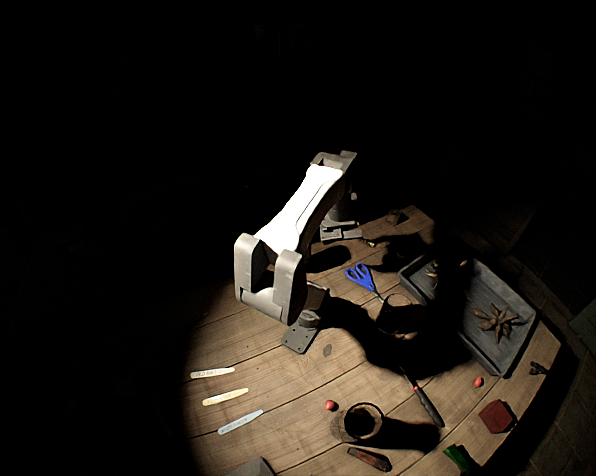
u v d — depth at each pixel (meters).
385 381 0.520
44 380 0.418
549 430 0.654
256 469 0.362
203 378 0.532
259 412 0.473
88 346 0.551
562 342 1.077
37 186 2.143
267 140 1.609
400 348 0.583
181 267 1.836
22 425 0.211
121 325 0.625
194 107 2.954
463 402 0.442
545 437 0.633
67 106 2.172
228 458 0.384
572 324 1.116
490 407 0.385
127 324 0.631
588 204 2.543
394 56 4.167
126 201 1.313
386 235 0.912
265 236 0.309
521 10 0.726
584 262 1.602
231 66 3.128
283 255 0.283
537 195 1.349
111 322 0.629
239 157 1.537
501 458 0.665
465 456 0.334
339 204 0.493
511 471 0.573
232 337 0.624
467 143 1.906
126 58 2.280
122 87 2.512
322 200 0.354
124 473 0.299
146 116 2.985
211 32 2.631
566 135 0.952
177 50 2.578
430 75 4.850
